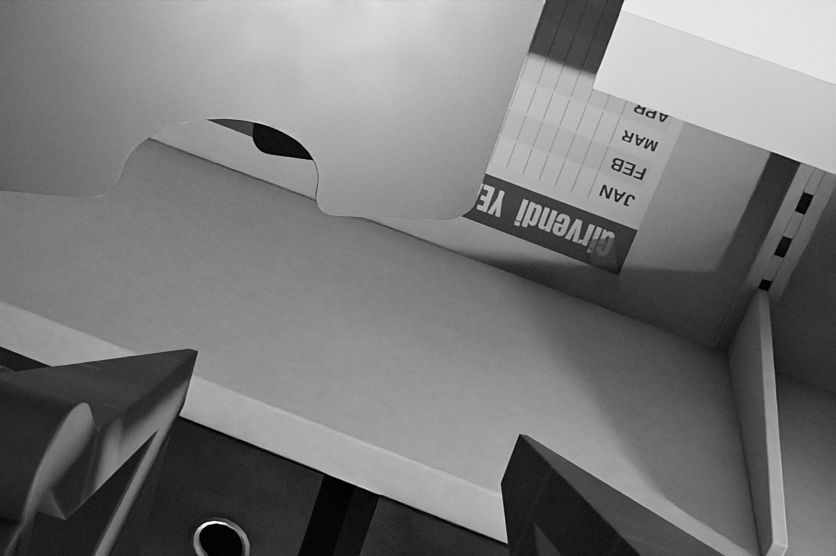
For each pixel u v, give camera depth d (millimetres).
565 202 740
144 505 899
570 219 743
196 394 498
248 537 518
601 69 633
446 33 422
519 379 598
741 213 719
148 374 151
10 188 361
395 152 437
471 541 493
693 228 729
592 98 713
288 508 508
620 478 532
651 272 745
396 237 742
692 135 708
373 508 855
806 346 740
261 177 780
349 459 494
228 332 544
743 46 532
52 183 367
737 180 712
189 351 173
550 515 162
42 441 102
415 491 492
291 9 381
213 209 687
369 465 492
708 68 615
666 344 715
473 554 495
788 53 528
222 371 508
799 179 690
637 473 542
